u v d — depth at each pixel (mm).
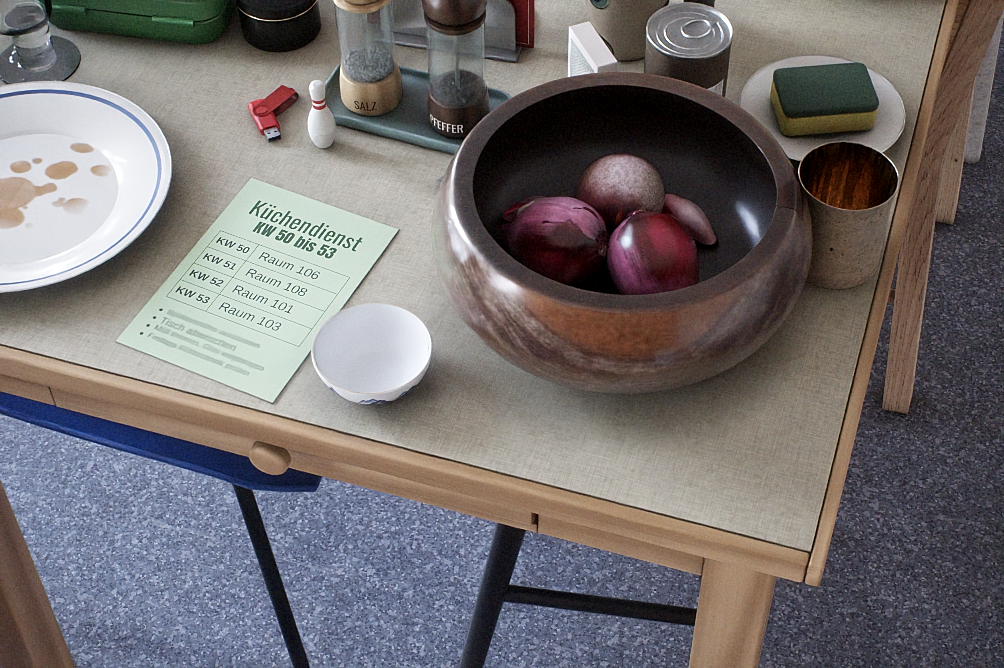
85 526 2150
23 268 1414
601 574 2097
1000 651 2022
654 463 1291
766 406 1325
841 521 2145
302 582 2093
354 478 1409
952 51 1803
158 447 1635
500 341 1265
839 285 1401
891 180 1371
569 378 1257
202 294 1405
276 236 1448
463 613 2062
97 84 1580
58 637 1932
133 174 1485
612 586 2085
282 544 2130
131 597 2081
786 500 1267
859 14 1636
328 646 2034
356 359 1354
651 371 1240
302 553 2121
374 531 2141
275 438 1329
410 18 1601
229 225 1457
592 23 1577
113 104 1528
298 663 1897
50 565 2113
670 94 1374
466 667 1972
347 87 1524
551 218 1328
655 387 1259
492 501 1298
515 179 1420
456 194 1294
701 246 1401
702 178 1424
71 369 1357
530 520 1373
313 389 1341
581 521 1280
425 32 1610
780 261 1258
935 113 1871
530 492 1275
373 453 1301
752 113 1521
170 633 2048
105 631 2050
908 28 1622
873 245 1378
